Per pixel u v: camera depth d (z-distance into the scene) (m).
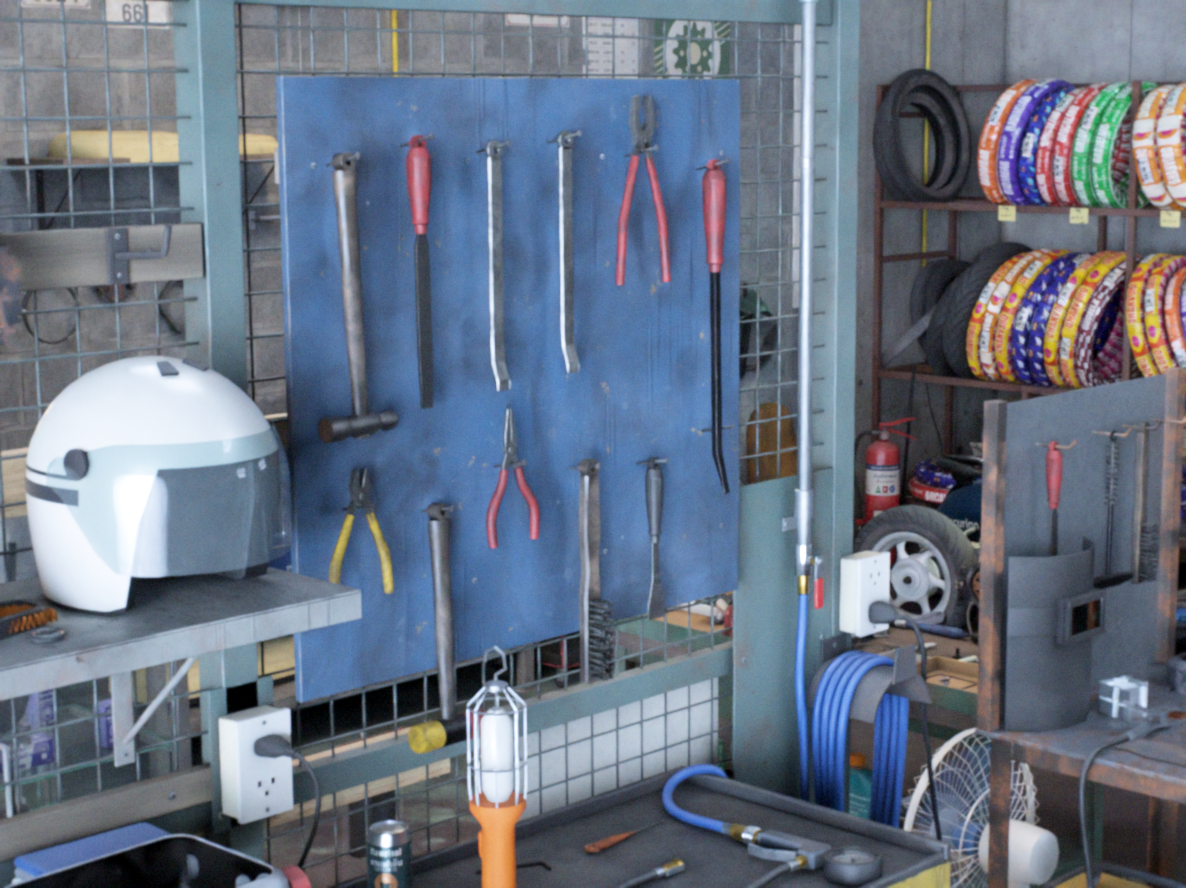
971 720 4.410
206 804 2.365
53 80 5.775
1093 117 7.599
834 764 3.078
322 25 6.418
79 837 2.233
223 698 2.351
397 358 2.438
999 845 3.490
